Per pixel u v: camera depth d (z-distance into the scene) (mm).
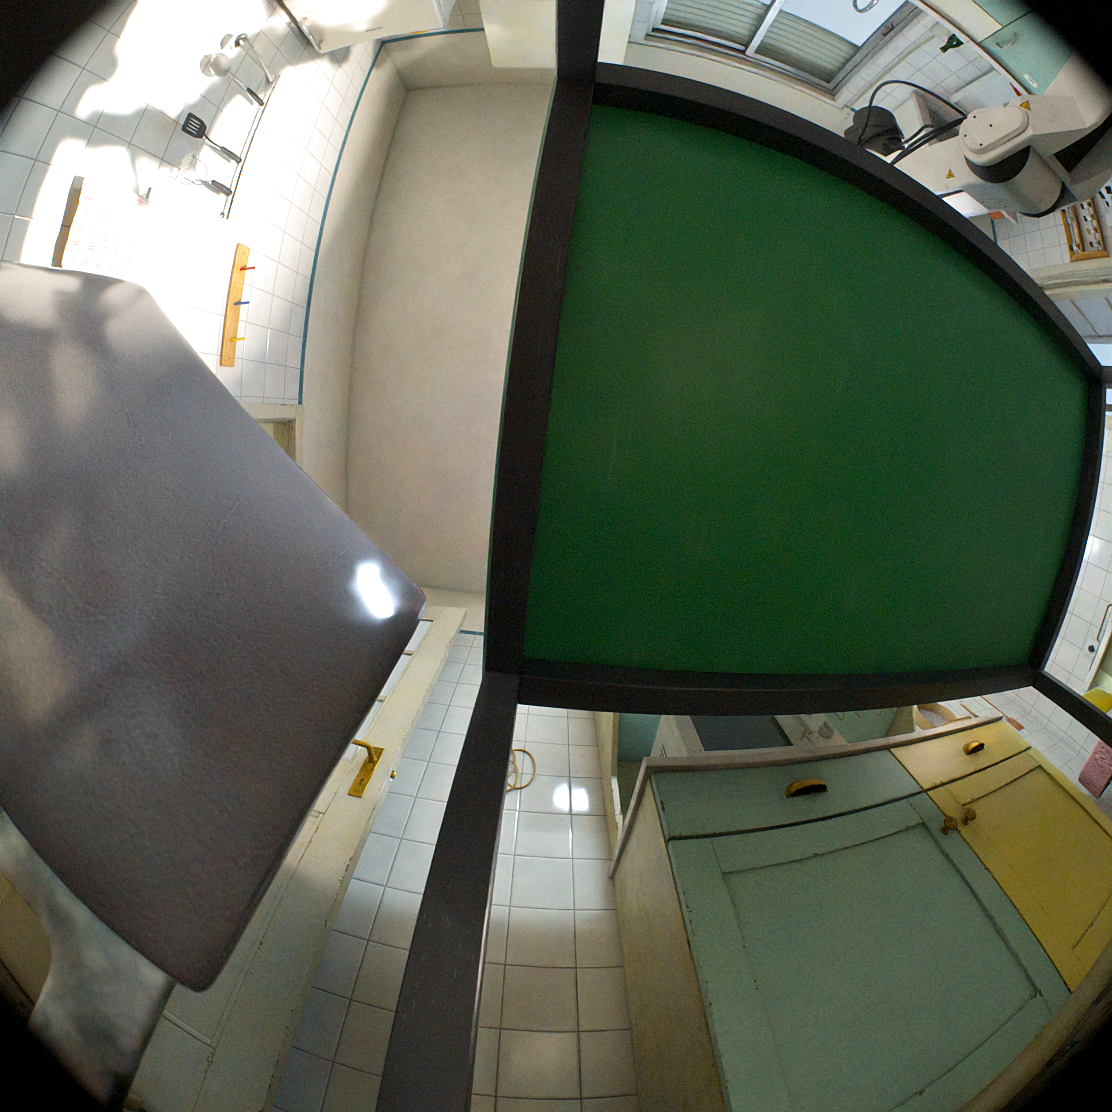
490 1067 350
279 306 1293
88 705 96
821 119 1290
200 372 334
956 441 470
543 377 409
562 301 420
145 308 288
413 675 1317
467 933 195
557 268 374
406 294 1948
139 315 271
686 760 704
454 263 1905
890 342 431
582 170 372
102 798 79
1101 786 493
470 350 2062
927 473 487
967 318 406
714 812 592
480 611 2232
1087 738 816
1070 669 1049
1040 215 191
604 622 545
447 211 1800
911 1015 173
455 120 1584
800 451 480
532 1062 370
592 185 379
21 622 77
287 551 295
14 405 95
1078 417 435
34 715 66
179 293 757
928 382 445
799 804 595
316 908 500
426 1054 108
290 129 854
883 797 578
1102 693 709
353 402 2120
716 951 349
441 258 1892
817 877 446
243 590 230
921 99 709
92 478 153
